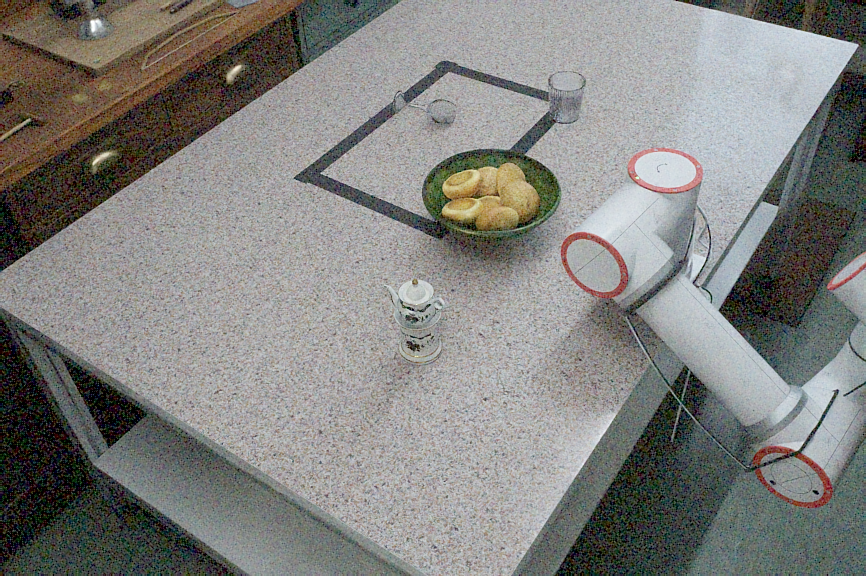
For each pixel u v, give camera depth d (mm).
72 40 1851
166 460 1874
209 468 1854
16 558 1979
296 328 1435
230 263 1560
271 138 1846
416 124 1861
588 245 1253
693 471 2071
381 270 1529
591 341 1386
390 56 2079
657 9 2195
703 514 1986
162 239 1617
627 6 2214
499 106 1899
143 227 1645
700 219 1593
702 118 1832
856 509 1979
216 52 1873
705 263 1418
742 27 2109
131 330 1448
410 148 1797
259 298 1491
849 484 2027
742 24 2120
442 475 1215
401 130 1847
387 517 1171
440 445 1253
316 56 2212
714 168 1703
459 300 1467
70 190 1719
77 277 1550
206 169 1774
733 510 1991
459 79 1989
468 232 1458
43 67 1807
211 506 1785
